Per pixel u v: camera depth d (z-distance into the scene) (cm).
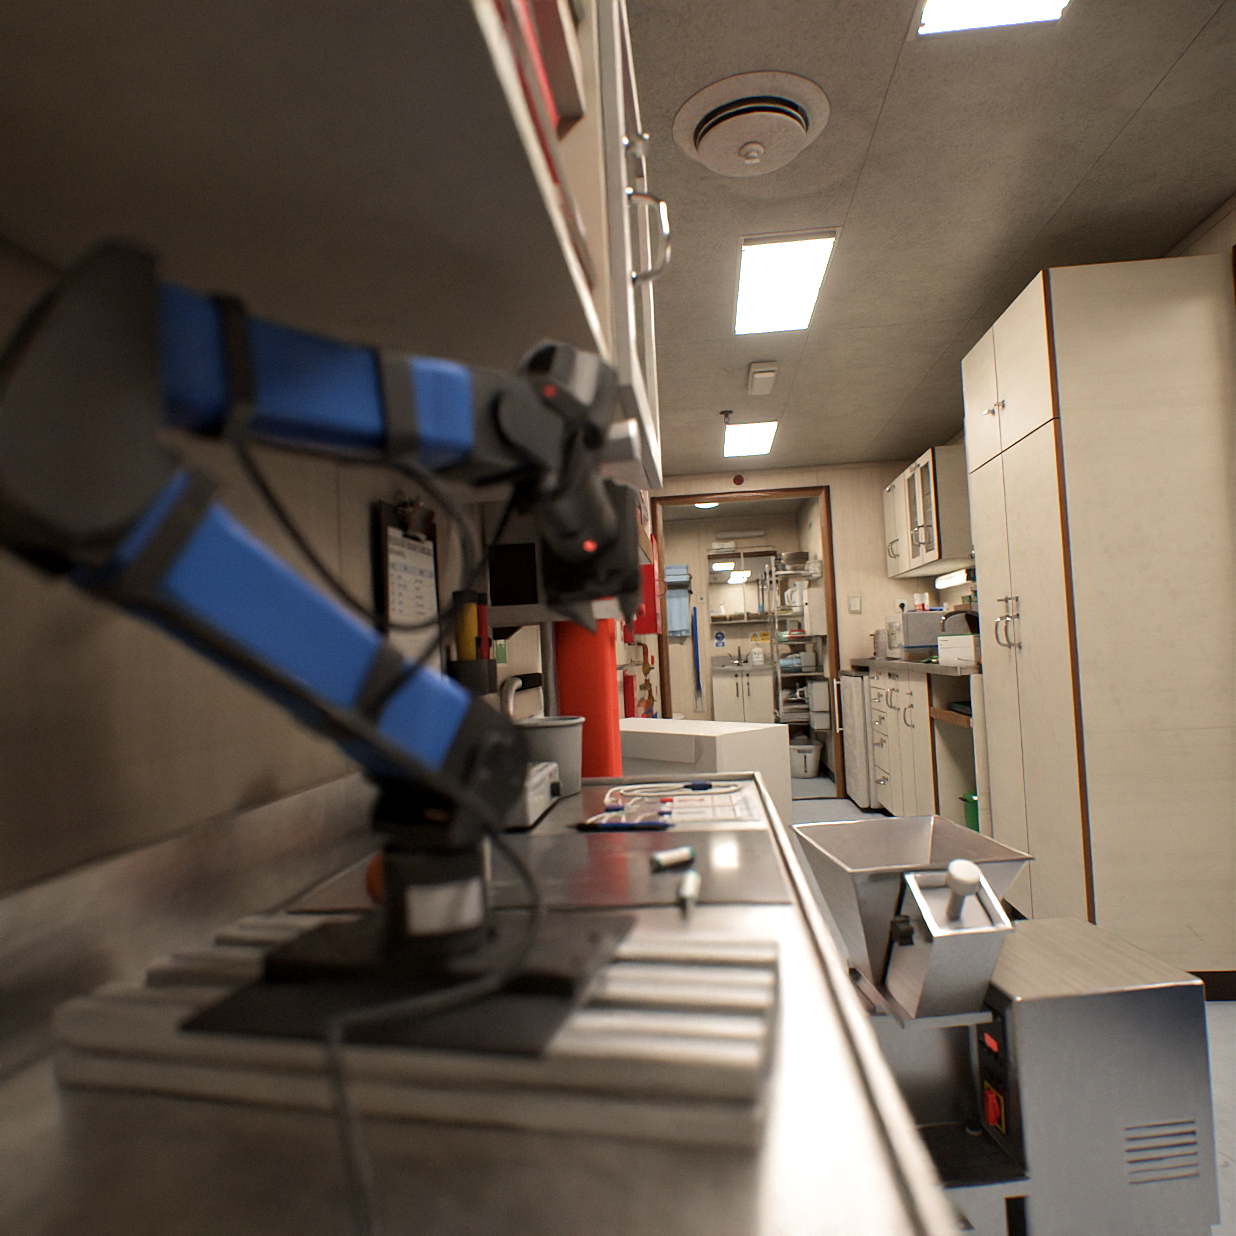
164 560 35.6
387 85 40.3
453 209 51.8
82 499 32.9
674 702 759.3
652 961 50.9
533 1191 34.9
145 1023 44.8
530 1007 42.4
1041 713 255.9
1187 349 232.9
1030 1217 122.2
